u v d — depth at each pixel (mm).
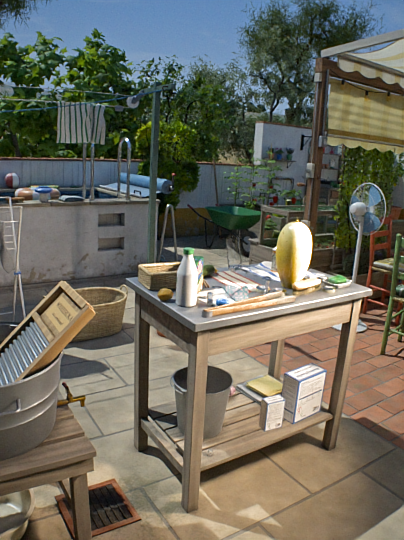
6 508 1559
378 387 2682
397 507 1676
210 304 1574
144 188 5438
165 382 2646
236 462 1958
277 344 2325
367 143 4039
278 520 1615
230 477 1856
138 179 5572
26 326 1490
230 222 5980
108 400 2405
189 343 1504
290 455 2019
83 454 1277
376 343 3363
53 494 1674
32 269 4322
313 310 1759
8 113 6436
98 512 1596
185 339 1535
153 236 3434
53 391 1309
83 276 4633
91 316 1320
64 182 5951
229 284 1839
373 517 1626
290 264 1772
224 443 1782
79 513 1366
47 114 6456
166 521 1591
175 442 1781
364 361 3051
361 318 3903
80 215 4470
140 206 4809
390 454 2027
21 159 5566
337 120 3749
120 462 1909
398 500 1717
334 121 3725
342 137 3802
